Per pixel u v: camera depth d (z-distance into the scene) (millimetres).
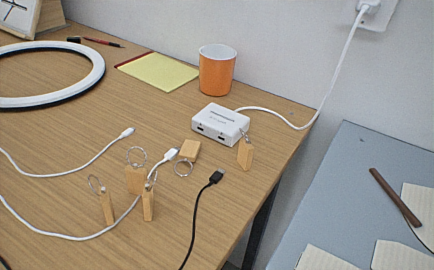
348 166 538
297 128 585
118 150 524
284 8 603
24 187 448
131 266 370
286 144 572
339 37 577
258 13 636
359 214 458
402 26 515
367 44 558
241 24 669
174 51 811
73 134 546
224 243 403
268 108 661
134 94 663
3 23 853
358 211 462
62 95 605
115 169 489
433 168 552
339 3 547
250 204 456
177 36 780
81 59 767
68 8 949
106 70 734
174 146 543
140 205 439
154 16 786
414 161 563
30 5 803
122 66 746
